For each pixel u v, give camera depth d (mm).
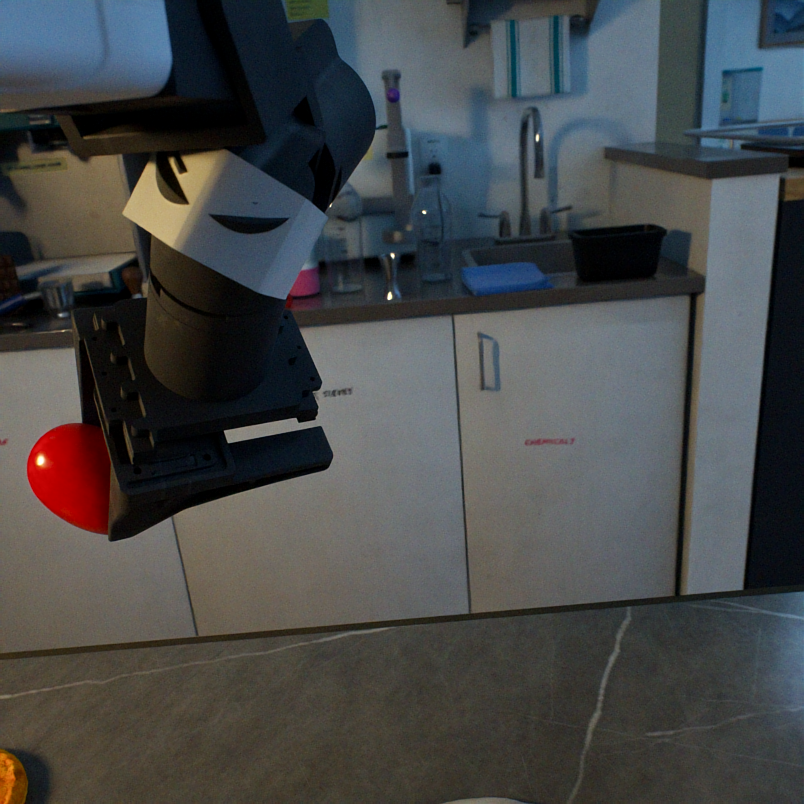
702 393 1487
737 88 5073
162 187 266
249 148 273
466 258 1744
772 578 1651
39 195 1766
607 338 1463
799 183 1360
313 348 1451
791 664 455
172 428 327
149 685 482
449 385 1485
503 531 1601
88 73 191
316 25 316
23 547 1577
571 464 1553
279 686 472
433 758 410
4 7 169
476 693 453
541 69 1829
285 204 270
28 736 448
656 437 1538
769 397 1504
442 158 1952
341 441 1518
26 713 466
